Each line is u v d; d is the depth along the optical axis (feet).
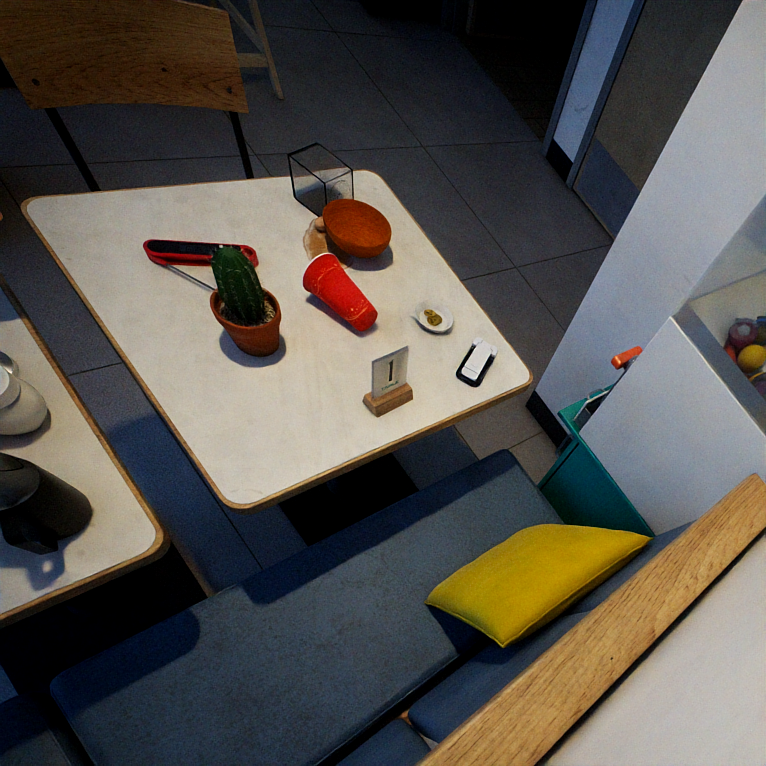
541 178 7.877
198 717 2.376
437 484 3.392
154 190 2.364
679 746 0.993
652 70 6.239
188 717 2.361
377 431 2.356
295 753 2.478
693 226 3.267
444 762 1.233
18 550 1.648
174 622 2.487
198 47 2.907
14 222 4.332
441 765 1.228
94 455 1.843
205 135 5.525
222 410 2.098
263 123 5.941
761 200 2.881
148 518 1.837
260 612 2.652
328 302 2.403
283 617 2.688
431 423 2.496
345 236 2.688
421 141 7.016
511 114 8.234
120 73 2.828
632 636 1.599
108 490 1.818
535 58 9.307
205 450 2.009
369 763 1.997
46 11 2.468
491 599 2.288
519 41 9.307
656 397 2.691
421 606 3.015
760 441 2.335
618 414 2.996
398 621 2.926
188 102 3.118
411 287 2.787
